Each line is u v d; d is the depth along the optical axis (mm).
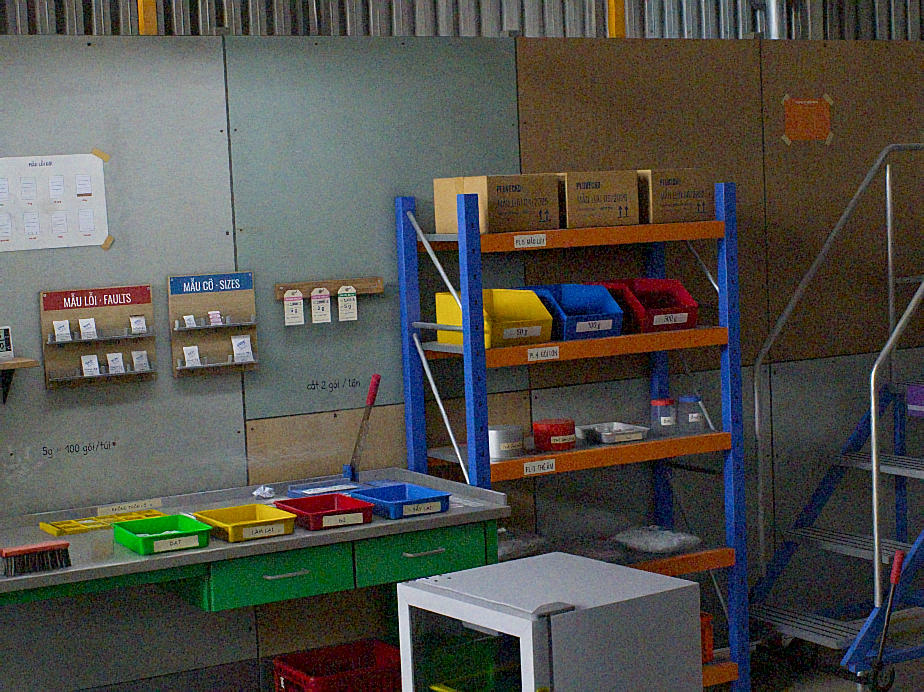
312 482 5216
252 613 5265
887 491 6522
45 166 4874
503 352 5136
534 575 3806
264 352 5237
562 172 5727
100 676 5038
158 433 5085
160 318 5068
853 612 6237
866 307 6418
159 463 5091
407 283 5410
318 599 5372
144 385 5055
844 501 6418
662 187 5430
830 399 6356
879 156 6194
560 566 3885
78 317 4934
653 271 5874
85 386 4968
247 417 5221
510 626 3459
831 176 6299
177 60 5049
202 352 5126
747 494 6189
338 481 5245
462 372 5581
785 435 6260
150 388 5065
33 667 4938
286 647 5327
